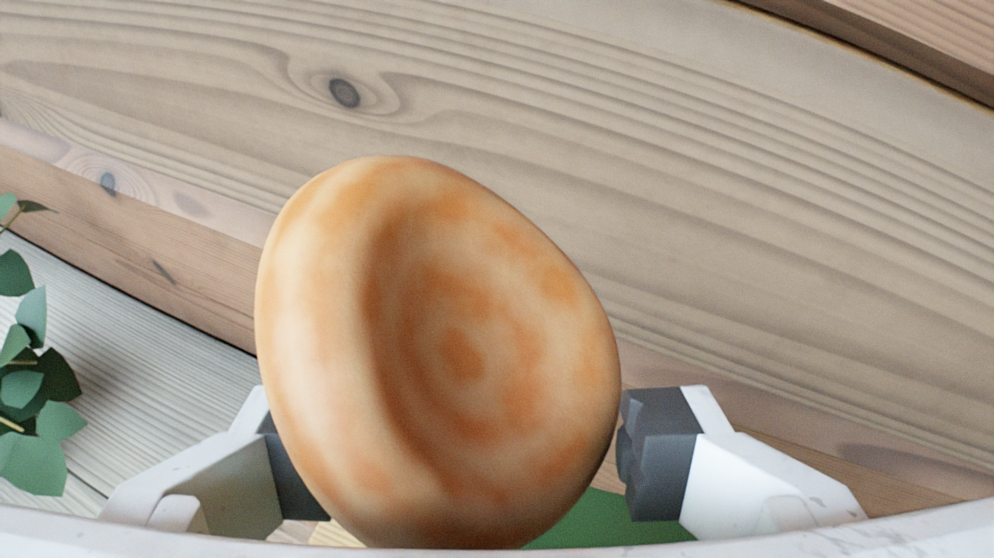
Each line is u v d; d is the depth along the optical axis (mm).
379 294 86
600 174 209
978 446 228
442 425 91
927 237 172
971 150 150
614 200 215
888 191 168
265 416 95
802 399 252
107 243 408
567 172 214
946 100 150
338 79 220
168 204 337
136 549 54
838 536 58
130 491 73
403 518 79
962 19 123
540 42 180
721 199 197
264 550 57
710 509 91
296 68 223
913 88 152
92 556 52
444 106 212
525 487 94
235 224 328
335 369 77
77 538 54
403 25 193
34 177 385
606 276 244
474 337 105
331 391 77
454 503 83
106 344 432
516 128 208
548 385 108
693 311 239
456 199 99
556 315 111
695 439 92
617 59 175
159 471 78
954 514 58
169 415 403
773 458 84
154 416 401
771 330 230
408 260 94
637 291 243
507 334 108
